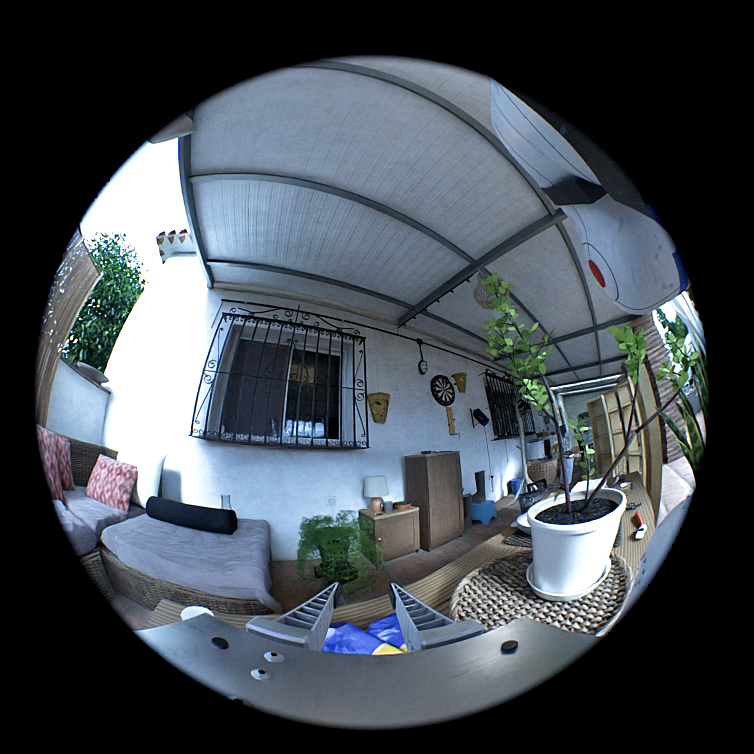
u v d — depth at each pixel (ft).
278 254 4.613
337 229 3.943
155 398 3.488
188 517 2.069
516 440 10.612
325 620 0.200
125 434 2.618
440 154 1.728
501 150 1.127
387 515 4.471
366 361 7.180
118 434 2.446
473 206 2.820
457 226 3.522
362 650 0.419
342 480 5.401
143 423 3.091
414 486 5.553
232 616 0.509
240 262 4.557
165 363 3.875
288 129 1.085
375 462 6.046
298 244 4.341
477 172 1.915
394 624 0.623
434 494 5.050
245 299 5.750
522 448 7.816
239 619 0.509
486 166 1.692
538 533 0.741
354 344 6.611
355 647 0.440
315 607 0.230
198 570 1.169
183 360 4.220
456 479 5.582
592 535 0.405
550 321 6.528
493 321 1.567
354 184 2.655
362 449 6.005
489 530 4.936
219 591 1.140
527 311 6.142
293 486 4.744
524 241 3.092
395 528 4.450
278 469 4.724
